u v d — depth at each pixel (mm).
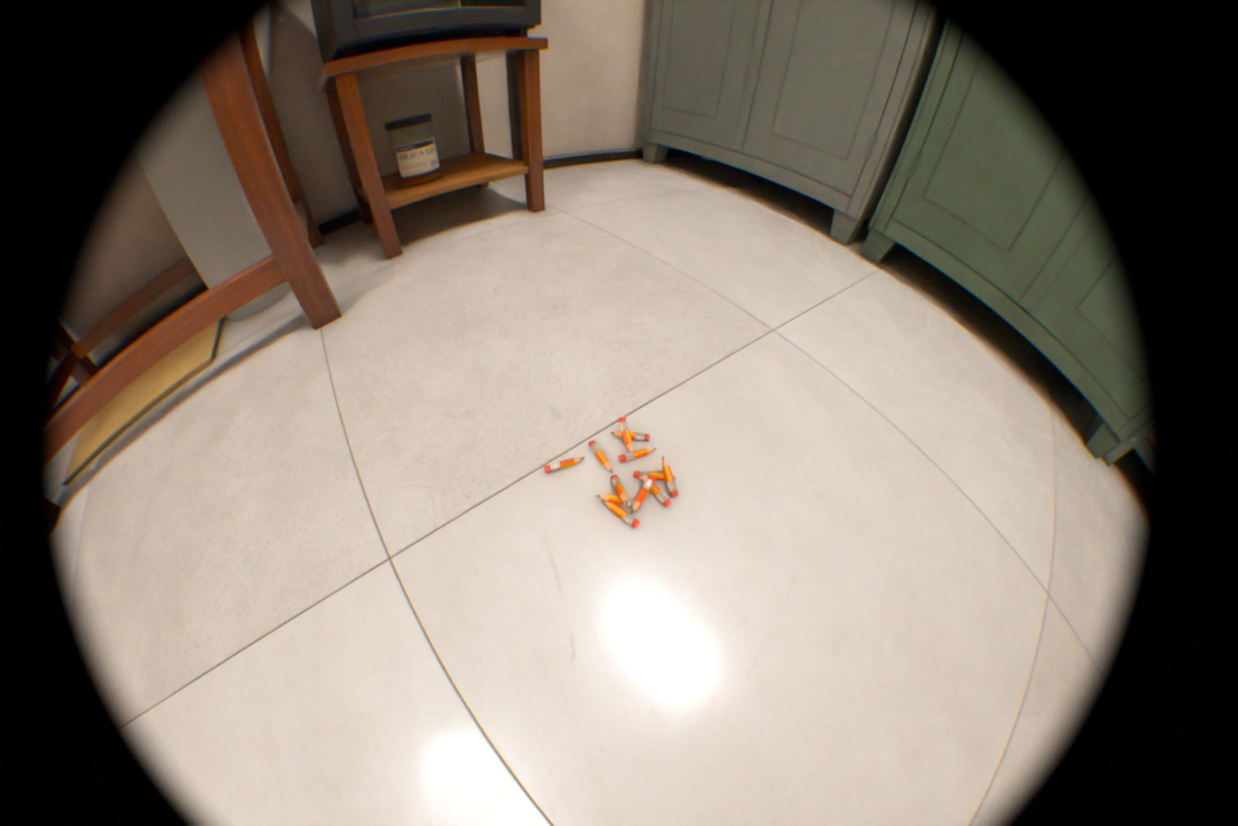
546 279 566
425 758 200
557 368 438
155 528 269
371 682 229
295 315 522
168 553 256
